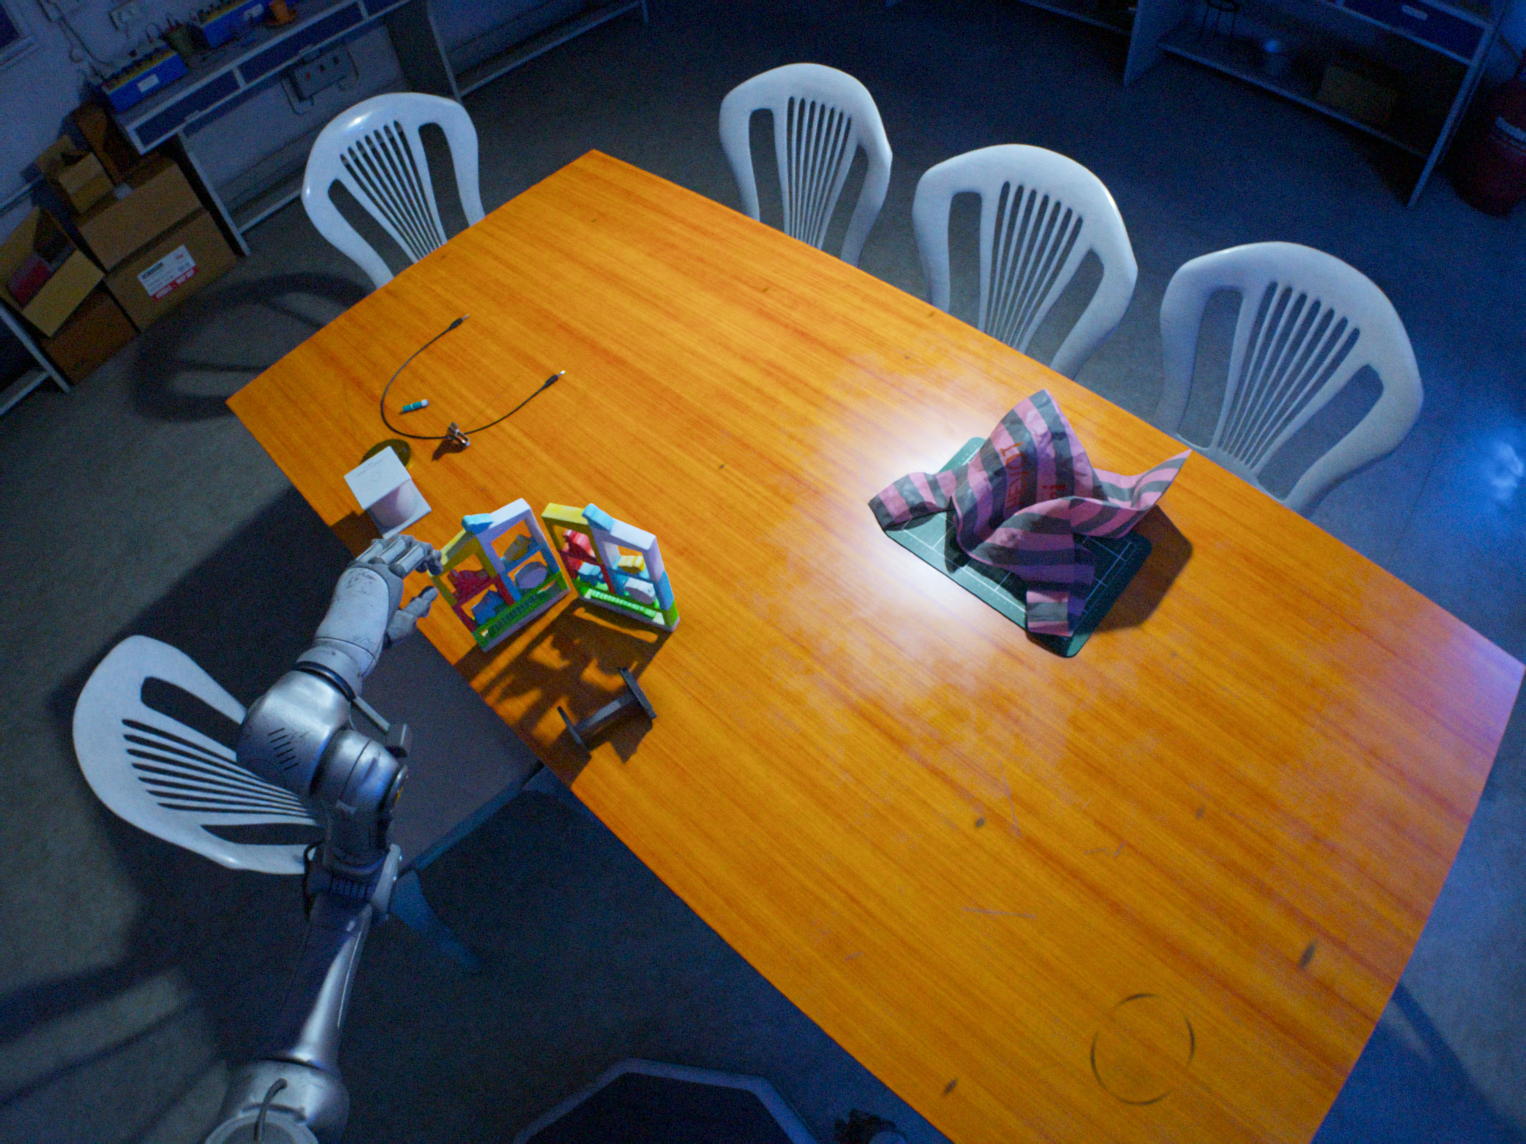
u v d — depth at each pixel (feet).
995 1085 2.555
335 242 6.119
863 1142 3.166
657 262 4.984
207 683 4.134
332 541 7.307
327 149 5.920
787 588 3.684
